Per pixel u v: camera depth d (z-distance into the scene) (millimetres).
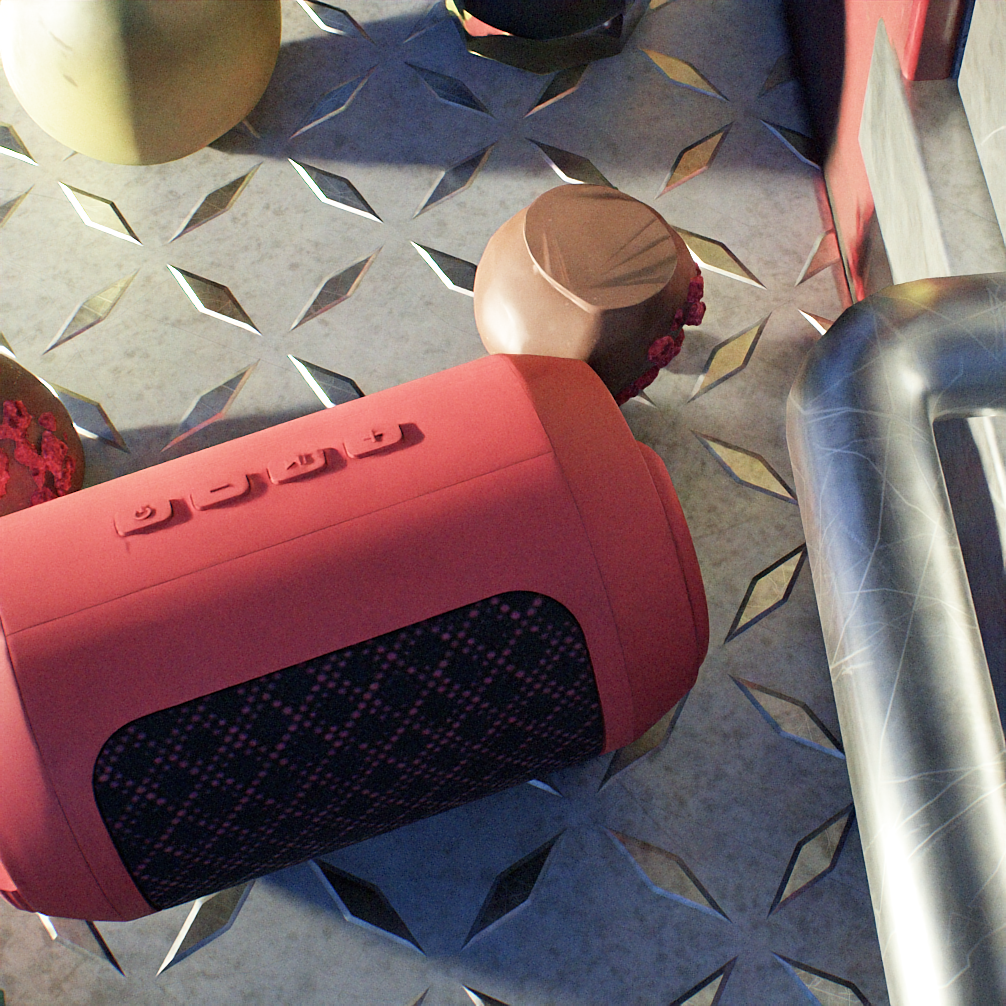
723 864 348
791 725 366
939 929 215
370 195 440
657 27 475
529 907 342
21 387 368
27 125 450
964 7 345
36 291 421
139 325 416
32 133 449
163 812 286
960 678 233
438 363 413
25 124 451
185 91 388
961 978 210
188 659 286
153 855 289
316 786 295
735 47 472
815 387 261
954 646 236
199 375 409
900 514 246
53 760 279
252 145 448
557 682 304
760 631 377
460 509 301
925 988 212
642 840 351
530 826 352
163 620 287
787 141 454
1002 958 212
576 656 304
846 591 243
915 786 225
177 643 286
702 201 442
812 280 430
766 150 452
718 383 412
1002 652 315
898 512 246
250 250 429
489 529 300
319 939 336
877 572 242
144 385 407
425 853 347
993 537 315
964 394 267
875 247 402
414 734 298
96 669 283
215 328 416
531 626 300
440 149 449
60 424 372
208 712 286
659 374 413
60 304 419
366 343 415
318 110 455
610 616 304
